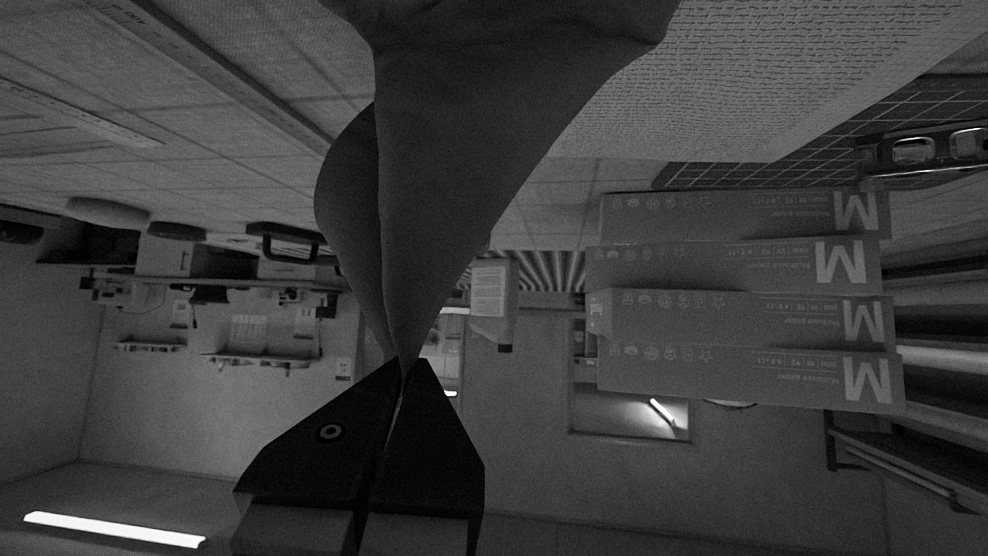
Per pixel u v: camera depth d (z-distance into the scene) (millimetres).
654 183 447
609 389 462
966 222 572
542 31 197
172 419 3833
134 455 3847
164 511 3067
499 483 3254
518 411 3308
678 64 242
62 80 286
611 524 3068
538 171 432
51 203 664
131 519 2938
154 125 354
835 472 2880
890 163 305
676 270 477
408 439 105
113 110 329
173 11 214
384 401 118
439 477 94
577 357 7910
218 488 3481
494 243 887
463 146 145
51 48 250
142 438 3858
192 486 3500
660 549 2806
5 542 2609
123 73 275
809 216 436
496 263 1094
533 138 156
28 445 3573
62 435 3816
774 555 2785
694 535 2959
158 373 3930
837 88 254
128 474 3693
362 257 158
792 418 2973
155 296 4062
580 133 337
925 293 2042
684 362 446
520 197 531
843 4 192
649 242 481
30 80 288
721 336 433
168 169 471
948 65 234
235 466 3658
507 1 194
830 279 406
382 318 154
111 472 3722
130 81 284
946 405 1899
